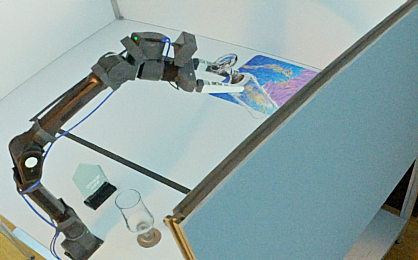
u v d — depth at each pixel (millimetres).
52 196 1020
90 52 1773
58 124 880
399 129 1044
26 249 2152
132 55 880
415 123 1157
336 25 1434
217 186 499
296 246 832
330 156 743
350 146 804
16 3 1419
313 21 1465
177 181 1362
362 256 1972
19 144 869
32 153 865
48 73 1708
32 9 1502
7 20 1433
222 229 552
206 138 1456
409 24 730
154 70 939
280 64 1663
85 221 1290
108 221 1288
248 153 525
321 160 718
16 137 880
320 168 733
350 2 1325
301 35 1546
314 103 587
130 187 1353
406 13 702
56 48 1733
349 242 1189
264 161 555
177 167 1392
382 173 1118
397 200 2235
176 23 1794
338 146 751
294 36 1566
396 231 2038
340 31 1448
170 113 1526
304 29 1515
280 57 1834
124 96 1588
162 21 1822
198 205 486
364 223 1229
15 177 913
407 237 2295
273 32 1596
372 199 1167
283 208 686
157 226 1277
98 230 1272
